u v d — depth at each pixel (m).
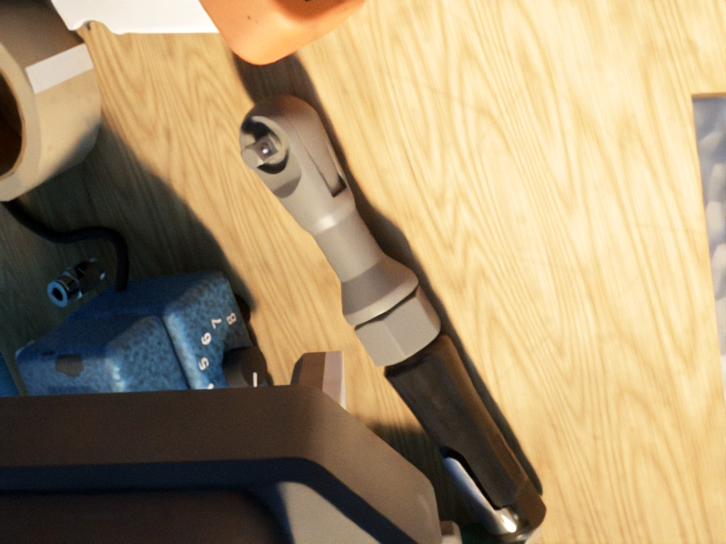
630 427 0.527
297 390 0.141
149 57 0.579
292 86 0.542
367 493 0.126
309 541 0.122
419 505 0.135
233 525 0.113
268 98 0.522
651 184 0.471
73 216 0.661
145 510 0.116
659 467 0.528
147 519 0.114
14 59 0.562
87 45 0.598
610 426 0.533
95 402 0.140
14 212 0.673
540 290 0.521
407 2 0.492
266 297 0.609
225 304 0.596
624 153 0.471
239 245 0.603
